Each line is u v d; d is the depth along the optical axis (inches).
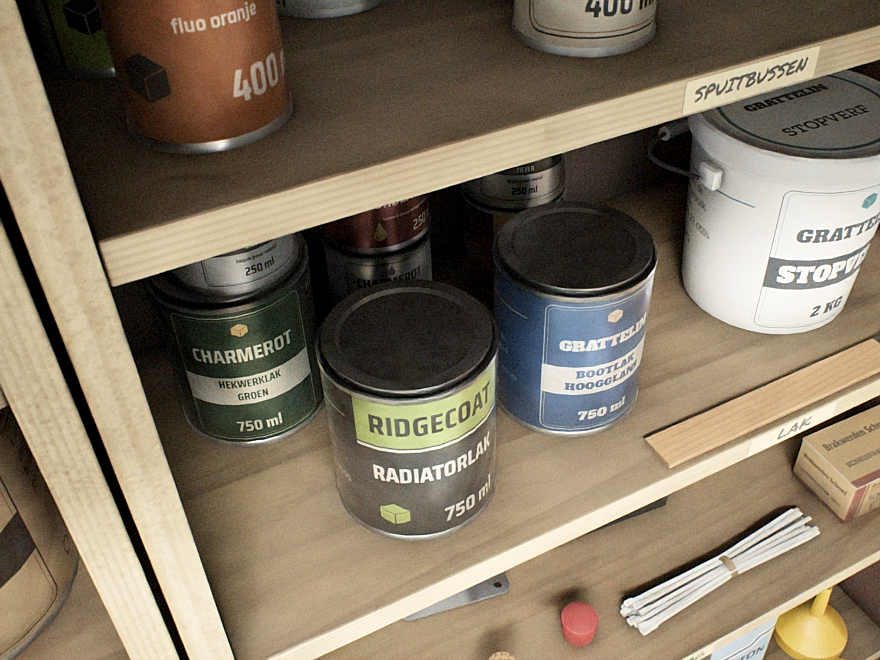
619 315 21.05
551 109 14.21
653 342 26.02
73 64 15.51
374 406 18.37
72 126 14.30
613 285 20.52
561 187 26.16
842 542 32.83
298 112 14.40
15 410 12.50
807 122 23.47
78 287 11.88
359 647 30.27
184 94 12.91
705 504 34.36
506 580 31.95
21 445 19.76
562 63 15.49
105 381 12.91
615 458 22.74
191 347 21.45
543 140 14.28
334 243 24.45
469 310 20.00
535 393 22.71
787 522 33.04
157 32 12.33
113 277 12.17
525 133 14.03
